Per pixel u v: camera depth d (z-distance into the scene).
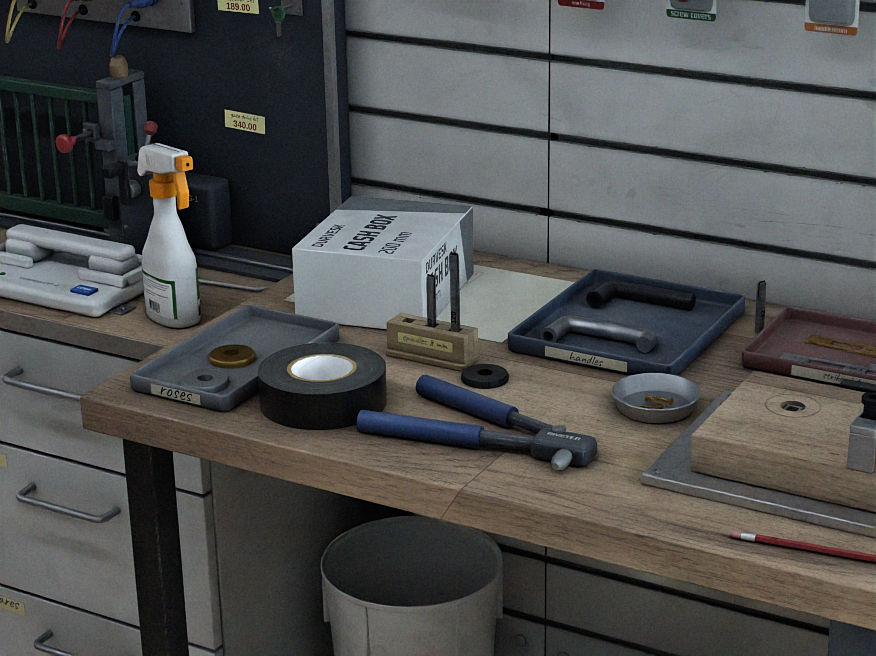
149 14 2.456
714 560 1.660
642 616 2.470
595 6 2.142
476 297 2.234
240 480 2.342
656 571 1.696
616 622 2.495
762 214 2.179
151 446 2.021
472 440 1.845
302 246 2.147
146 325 2.275
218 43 2.431
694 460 1.770
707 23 2.129
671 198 2.230
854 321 2.104
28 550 2.473
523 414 1.929
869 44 2.043
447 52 2.313
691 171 2.205
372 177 2.436
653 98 2.196
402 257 2.108
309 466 1.860
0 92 2.566
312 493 2.507
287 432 1.898
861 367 2.012
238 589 2.384
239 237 2.529
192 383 1.985
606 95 2.225
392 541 2.528
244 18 2.397
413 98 2.362
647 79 2.191
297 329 2.140
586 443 1.811
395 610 2.308
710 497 1.746
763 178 2.162
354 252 2.125
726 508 1.732
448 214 2.244
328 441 1.877
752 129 2.147
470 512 1.779
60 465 2.384
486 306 2.207
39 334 2.313
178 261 2.229
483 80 2.302
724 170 2.183
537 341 2.056
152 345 2.224
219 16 2.415
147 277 2.263
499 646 2.611
